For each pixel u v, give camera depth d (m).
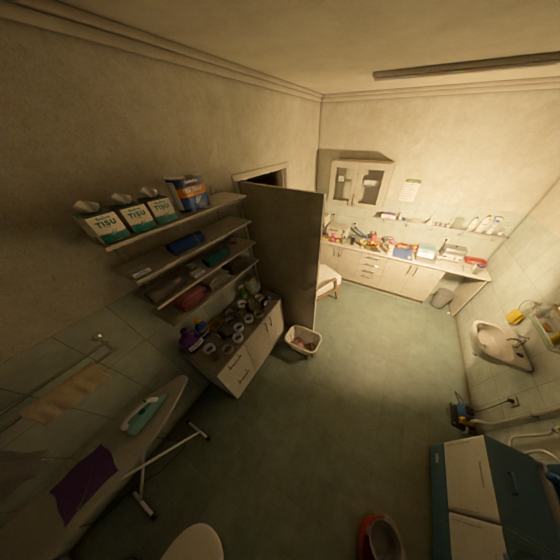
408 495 1.548
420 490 1.569
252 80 1.439
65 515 0.941
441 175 2.356
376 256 2.962
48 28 0.658
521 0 0.648
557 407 1.254
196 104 1.164
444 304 3.060
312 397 2.116
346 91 2.194
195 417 1.972
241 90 1.403
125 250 1.076
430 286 2.859
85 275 0.958
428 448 1.776
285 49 1.038
